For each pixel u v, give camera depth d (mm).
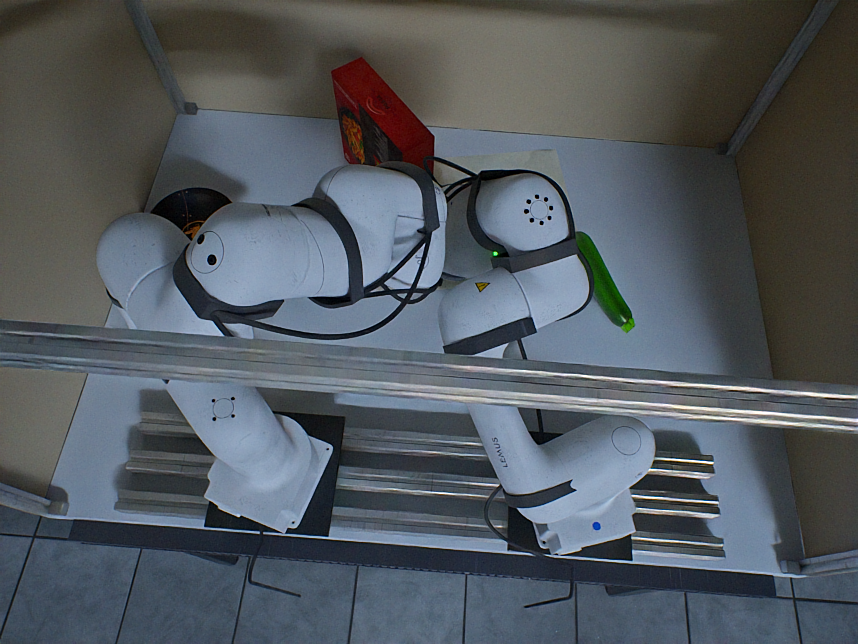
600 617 1705
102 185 1016
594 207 1192
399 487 920
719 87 1130
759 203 1142
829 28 965
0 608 1672
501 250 724
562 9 1013
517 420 642
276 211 492
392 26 1065
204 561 1738
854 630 1708
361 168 572
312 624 1676
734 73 1100
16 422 852
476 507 940
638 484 962
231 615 1681
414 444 949
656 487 961
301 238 496
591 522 827
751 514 947
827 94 957
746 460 984
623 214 1186
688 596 1733
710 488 963
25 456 876
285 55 1136
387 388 320
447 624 1685
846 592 1751
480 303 640
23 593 1690
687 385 320
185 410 683
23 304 847
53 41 867
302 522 889
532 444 649
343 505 936
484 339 634
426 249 625
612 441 662
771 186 1104
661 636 1688
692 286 1121
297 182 1197
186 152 1222
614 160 1244
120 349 324
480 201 699
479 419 654
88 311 1004
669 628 1697
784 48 1048
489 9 1022
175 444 969
